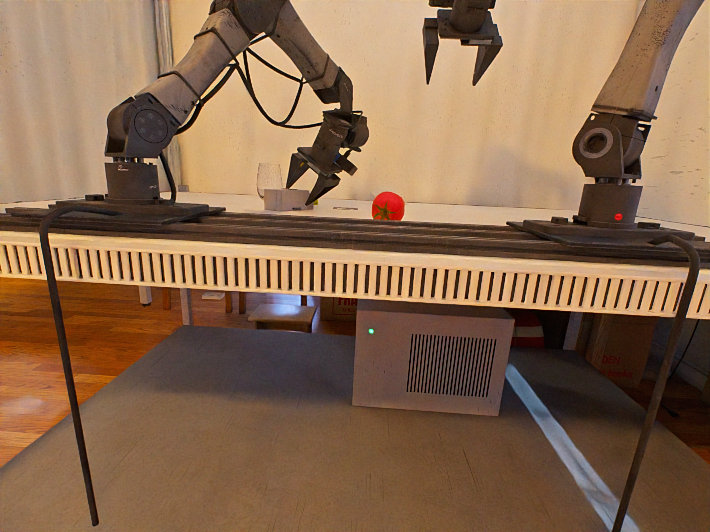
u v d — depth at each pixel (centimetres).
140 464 76.6
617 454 85.6
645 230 44.1
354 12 119.2
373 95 125.6
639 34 40.2
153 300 232.7
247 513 66.7
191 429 87.6
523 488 74.8
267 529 63.9
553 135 125.7
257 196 128.8
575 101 122.4
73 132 91.1
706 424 132.9
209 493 70.5
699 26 94.9
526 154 126.9
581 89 121.3
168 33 122.0
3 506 66.0
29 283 254.8
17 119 76.0
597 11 115.4
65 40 86.6
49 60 84.1
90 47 95.4
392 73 123.2
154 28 121.2
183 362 117.8
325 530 64.1
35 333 180.7
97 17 96.7
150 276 40.3
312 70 70.3
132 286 258.1
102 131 101.3
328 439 86.3
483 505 70.5
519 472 78.9
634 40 40.6
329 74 71.9
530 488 74.9
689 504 72.8
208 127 131.0
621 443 89.3
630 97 41.5
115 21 103.6
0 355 158.8
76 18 88.8
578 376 119.9
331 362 121.9
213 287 39.9
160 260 39.9
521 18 117.2
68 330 185.5
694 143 94.6
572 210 128.2
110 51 101.1
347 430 89.6
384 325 92.7
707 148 91.4
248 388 105.2
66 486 70.6
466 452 84.1
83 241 41.8
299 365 119.1
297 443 84.6
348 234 41.9
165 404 96.4
